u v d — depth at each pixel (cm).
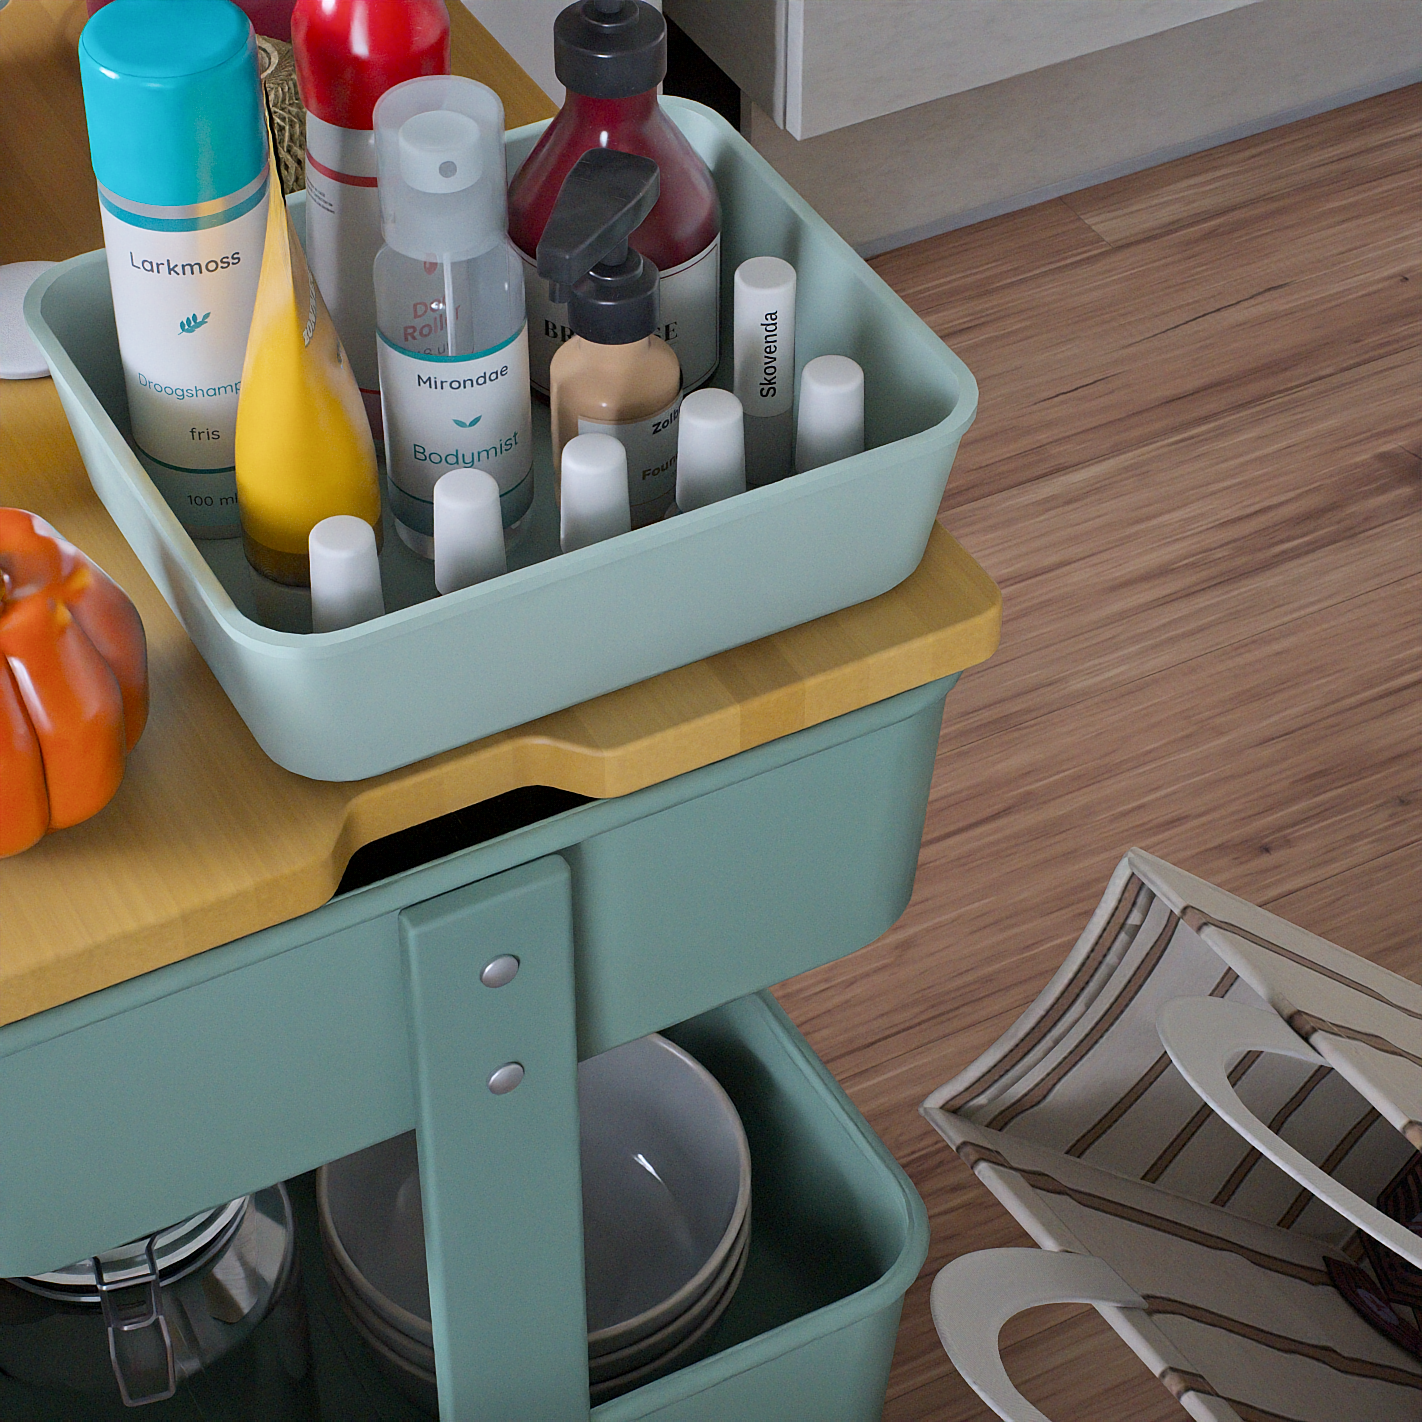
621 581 88.8
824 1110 120.4
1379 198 246.9
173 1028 89.5
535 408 101.1
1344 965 155.9
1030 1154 152.5
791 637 94.3
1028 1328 173.6
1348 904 195.4
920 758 98.4
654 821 93.7
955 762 203.8
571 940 92.9
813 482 89.5
